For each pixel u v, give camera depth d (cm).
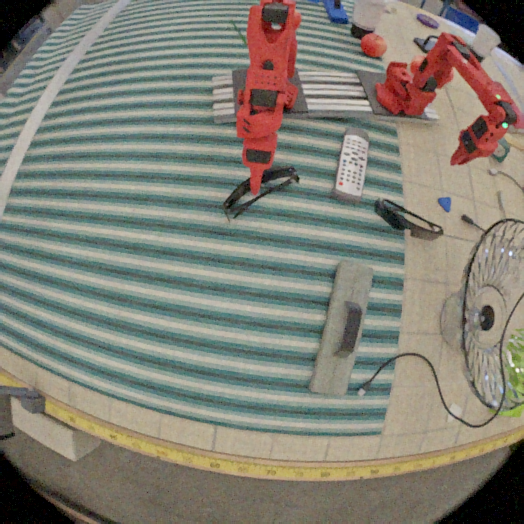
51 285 48.2
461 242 49.6
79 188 53.0
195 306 47.4
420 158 54.1
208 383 44.4
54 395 42.9
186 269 48.8
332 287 47.9
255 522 106.5
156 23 67.3
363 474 39.5
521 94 63.9
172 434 42.1
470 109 58.8
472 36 72.1
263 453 41.3
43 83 63.6
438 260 48.8
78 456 43.1
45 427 43.0
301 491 112.0
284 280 48.3
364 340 45.7
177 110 56.9
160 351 45.6
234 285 48.2
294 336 46.1
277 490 112.5
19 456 108.7
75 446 43.0
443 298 47.1
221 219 50.8
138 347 45.7
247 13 67.1
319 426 42.3
